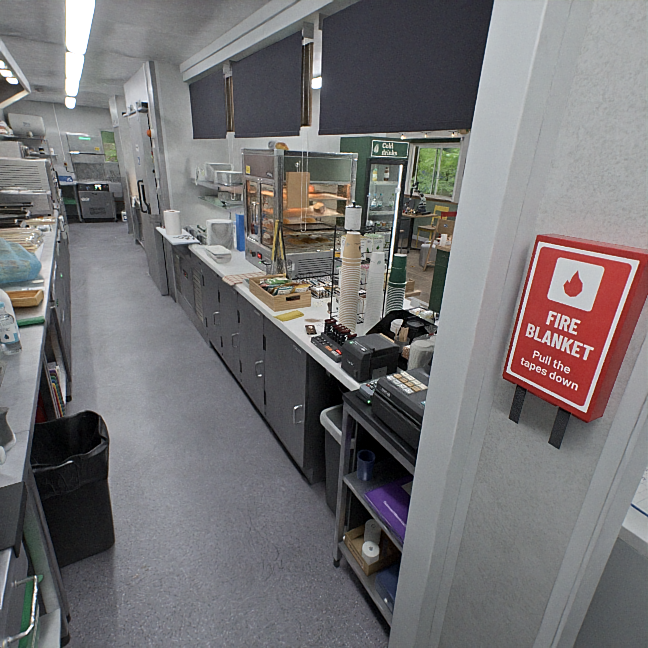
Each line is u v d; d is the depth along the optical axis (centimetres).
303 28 210.5
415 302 244.7
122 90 628.9
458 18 132.2
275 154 250.6
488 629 108.2
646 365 66.8
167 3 241.7
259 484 228.3
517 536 94.9
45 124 921.2
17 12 280.8
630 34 62.6
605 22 65.1
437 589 114.8
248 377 283.7
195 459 244.8
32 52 403.0
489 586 105.2
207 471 236.0
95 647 153.6
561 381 74.7
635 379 68.5
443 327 89.3
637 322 67.1
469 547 109.2
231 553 189.1
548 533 87.7
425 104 149.0
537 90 67.0
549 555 88.4
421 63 147.9
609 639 110.5
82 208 949.9
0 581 83.4
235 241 373.9
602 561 84.9
